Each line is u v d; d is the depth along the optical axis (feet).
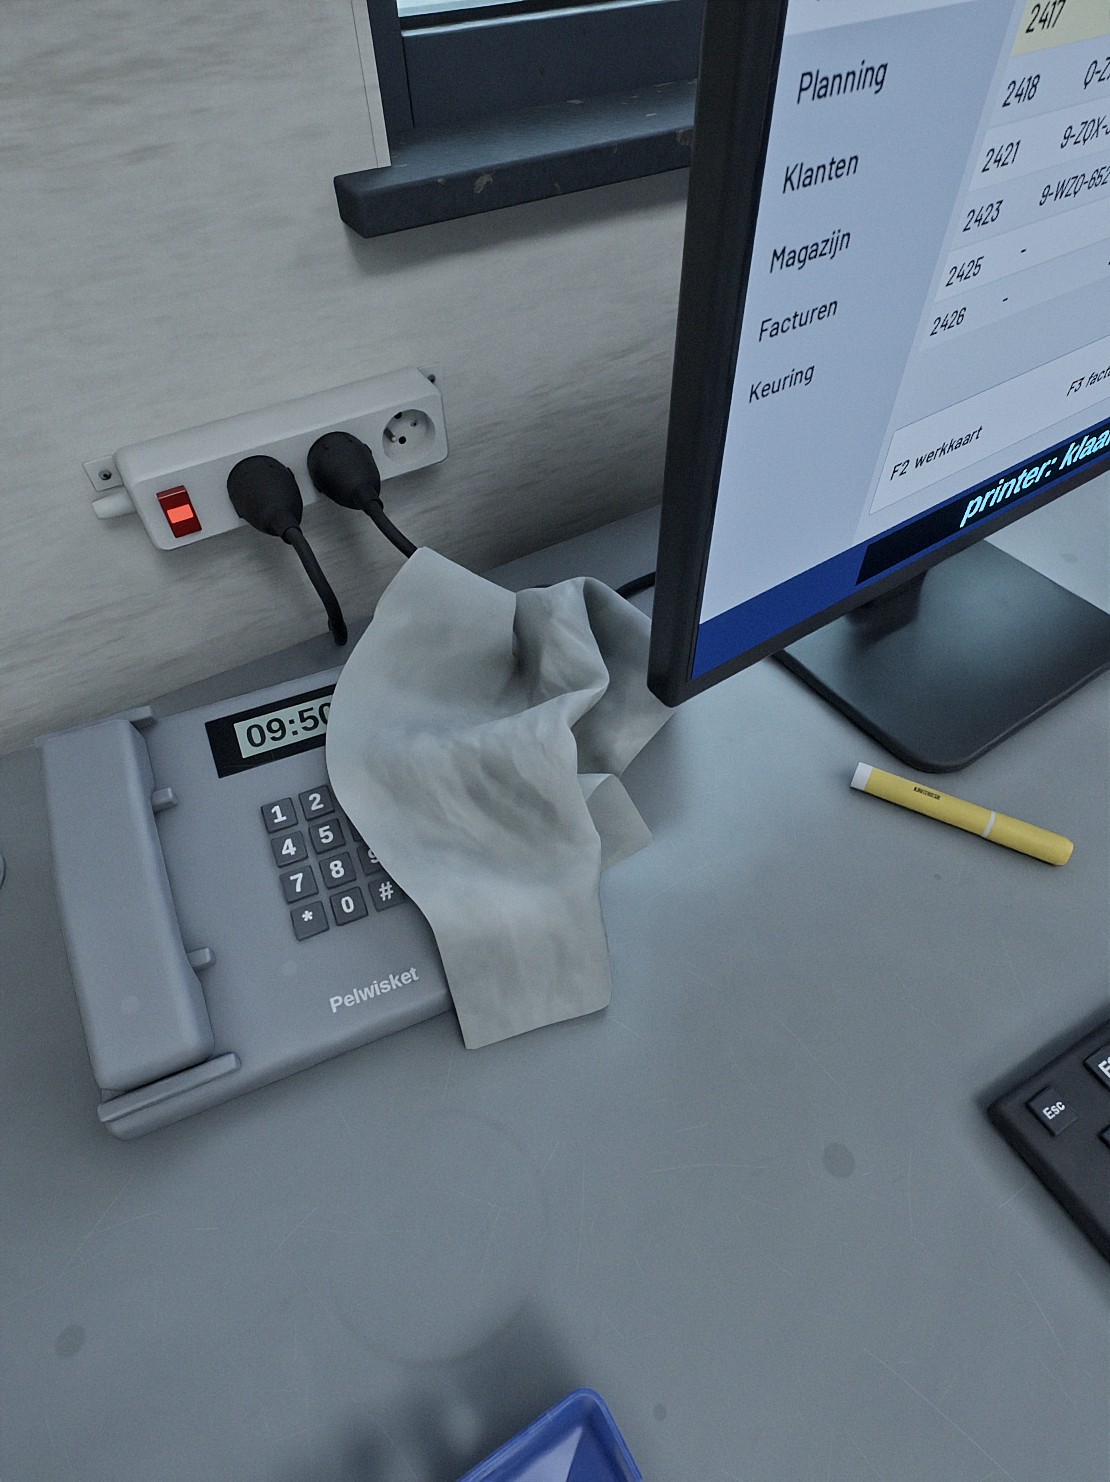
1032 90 0.921
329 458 1.701
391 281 1.750
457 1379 1.085
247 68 1.400
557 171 1.667
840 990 1.418
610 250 1.968
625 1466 0.878
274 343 1.709
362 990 1.348
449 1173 1.243
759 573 1.229
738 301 0.873
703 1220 1.199
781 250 0.860
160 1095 1.224
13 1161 1.262
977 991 1.413
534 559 2.191
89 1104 1.314
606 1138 1.271
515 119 1.797
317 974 1.351
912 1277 1.150
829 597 1.402
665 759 1.749
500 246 1.823
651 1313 1.128
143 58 1.324
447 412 2.021
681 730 1.800
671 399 0.996
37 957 1.478
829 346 0.998
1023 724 1.748
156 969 1.225
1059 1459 1.026
